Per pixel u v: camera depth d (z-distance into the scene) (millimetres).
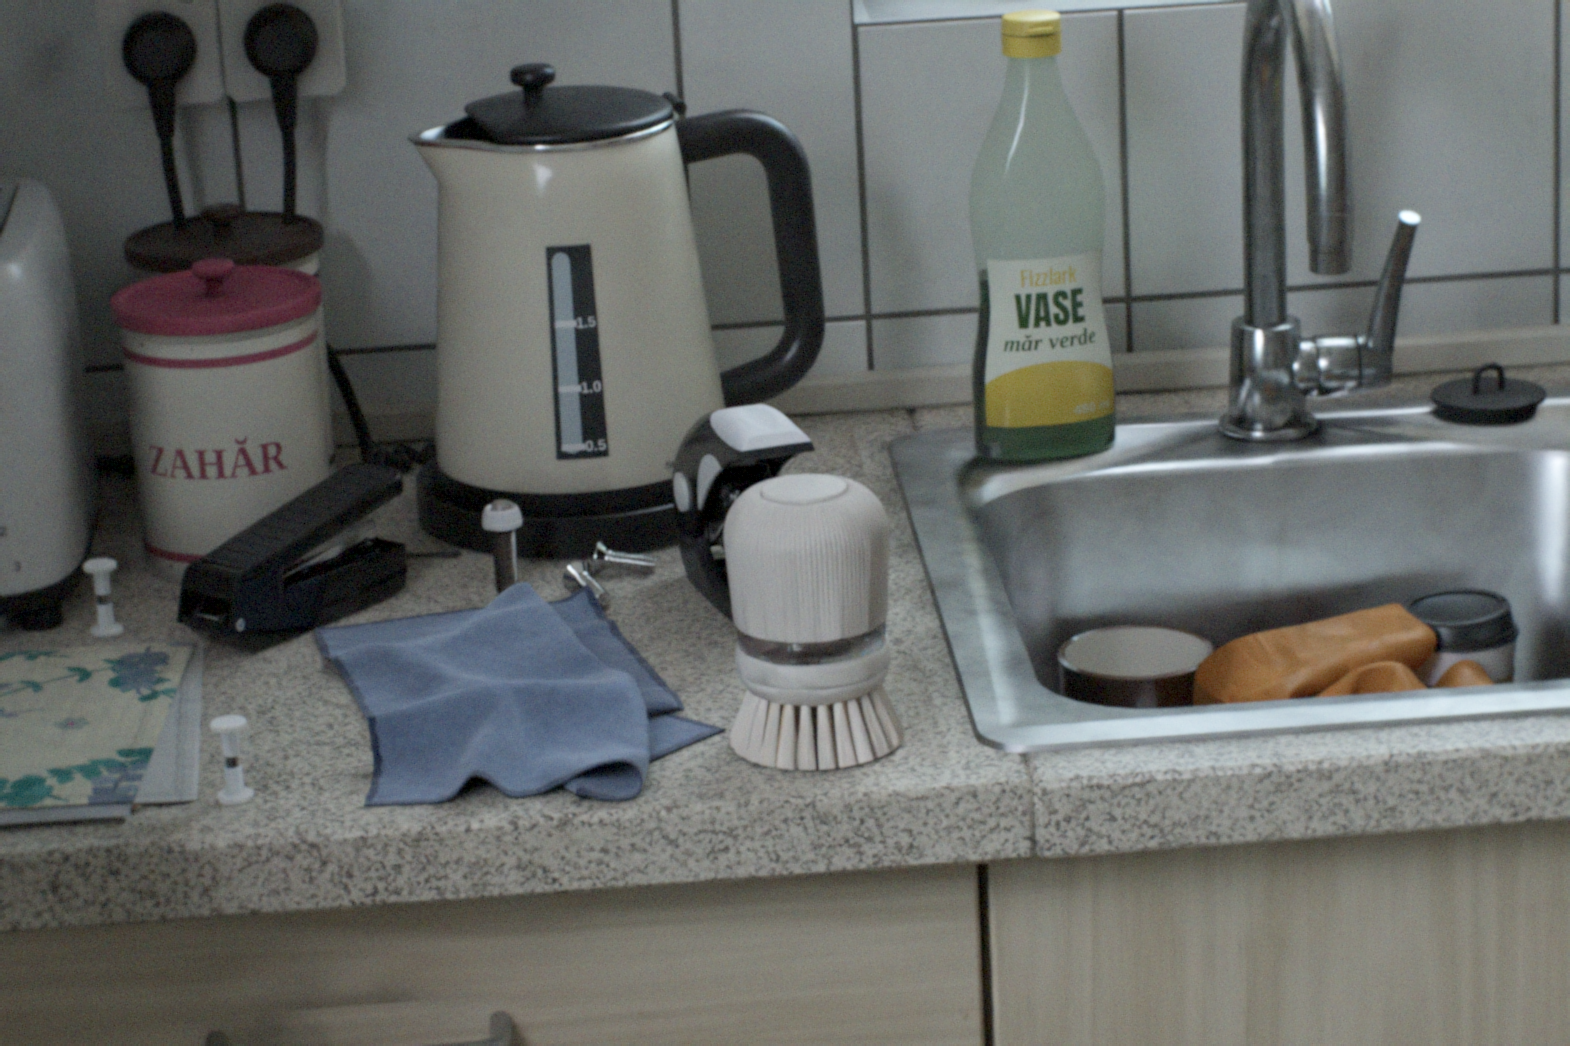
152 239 2197
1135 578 2171
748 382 2162
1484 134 2301
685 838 1754
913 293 2308
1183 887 1820
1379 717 1800
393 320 2294
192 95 2206
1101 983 1832
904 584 2019
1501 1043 1854
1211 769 1762
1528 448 2171
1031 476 2169
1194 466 2171
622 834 1751
